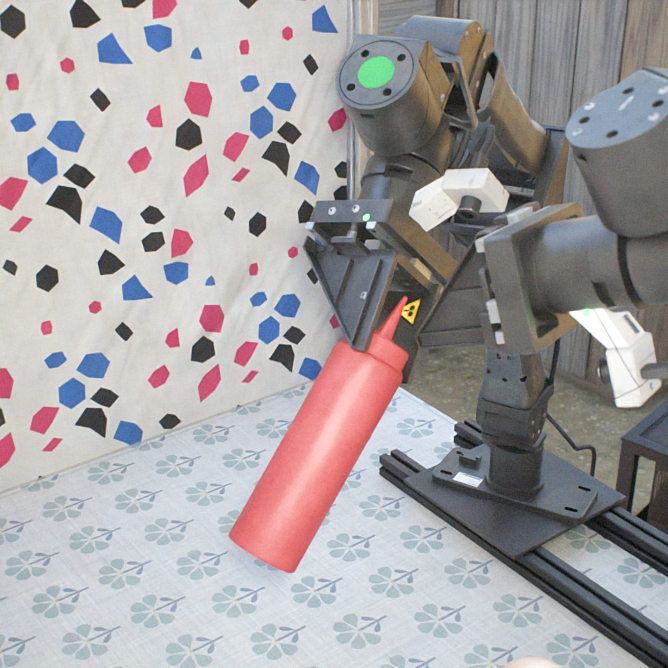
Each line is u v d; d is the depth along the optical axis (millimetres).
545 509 1233
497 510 1248
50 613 1147
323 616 1141
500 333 634
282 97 1387
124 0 1212
